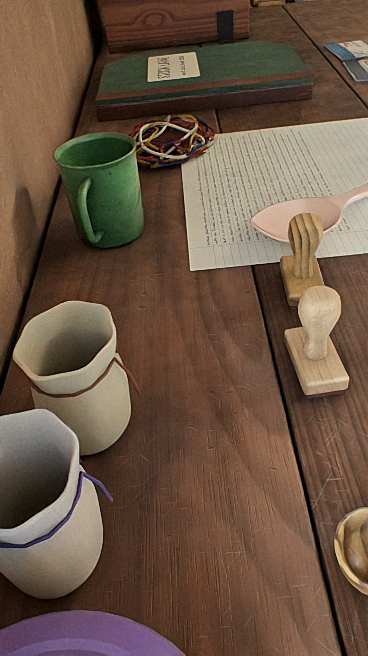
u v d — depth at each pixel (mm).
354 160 607
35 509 308
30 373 287
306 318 334
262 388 368
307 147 643
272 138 672
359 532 277
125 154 513
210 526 297
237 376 378
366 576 264
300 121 706
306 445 330
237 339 407
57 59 726
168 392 373
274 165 616
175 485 318
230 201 563
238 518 299
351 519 271
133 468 330
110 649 187
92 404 306
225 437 340
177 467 327
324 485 309
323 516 295
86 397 301
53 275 493
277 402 358
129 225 509
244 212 544
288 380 371
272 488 311
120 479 325
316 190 564
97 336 339
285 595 266
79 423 310
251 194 570
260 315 425
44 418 267
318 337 345
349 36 975
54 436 268
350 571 250
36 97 600
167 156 613
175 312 437
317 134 668
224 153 652
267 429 342
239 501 306
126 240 516
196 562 282
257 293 465
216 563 281
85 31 978
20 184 510
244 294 446
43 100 630
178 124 685
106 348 297
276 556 281
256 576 274
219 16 1002
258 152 646
